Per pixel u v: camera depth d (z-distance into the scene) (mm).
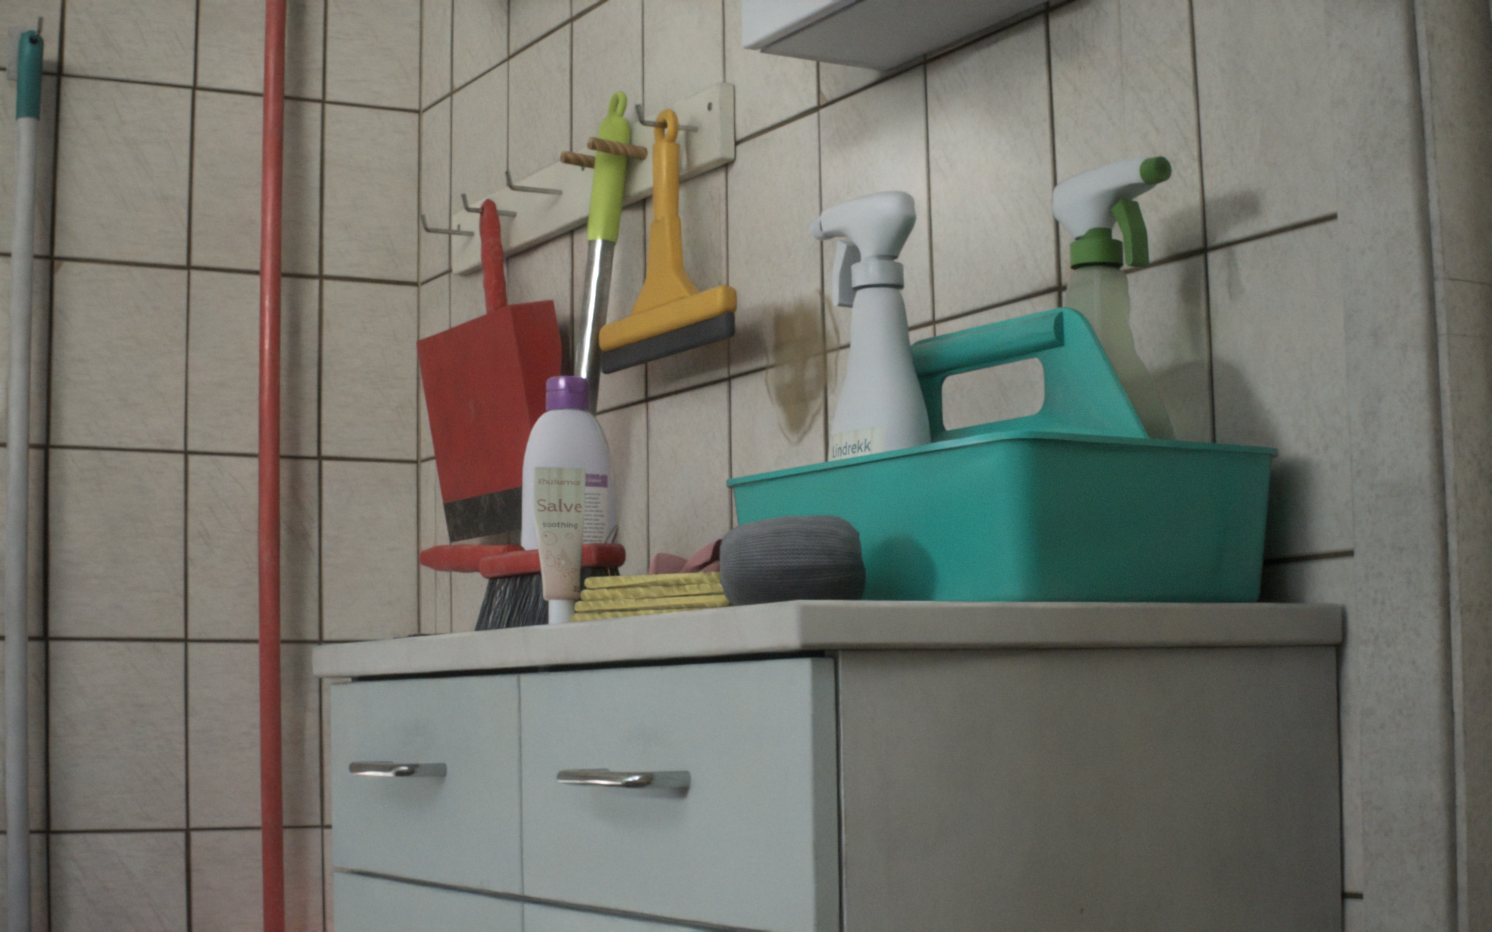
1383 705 1324
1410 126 1323
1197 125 1511
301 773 2543
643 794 1341
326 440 2599
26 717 2327
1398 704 1314
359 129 2655
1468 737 1282
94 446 2460
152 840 2447
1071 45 1630
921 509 1353
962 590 1324
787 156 1967
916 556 1359
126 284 2496
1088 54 1613
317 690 2562
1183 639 1306
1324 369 1400
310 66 2632
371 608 2605
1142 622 1291
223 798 2494
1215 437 1487
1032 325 1422
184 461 2512
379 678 1810
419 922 1630
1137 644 1290
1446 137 1323
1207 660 1324
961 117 1746
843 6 1663
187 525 2506
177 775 2470
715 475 2051
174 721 2474
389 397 2643
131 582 2466
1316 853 1353
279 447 2502
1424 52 1325
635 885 1346
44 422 2435
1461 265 1318
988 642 1237
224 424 2538
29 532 2414
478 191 2537
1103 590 1316
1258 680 1342
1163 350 1533
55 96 2474
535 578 1639
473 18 2575
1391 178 1334
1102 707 1281
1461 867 1276
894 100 1826
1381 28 1343
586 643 1385
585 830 1405
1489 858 1282
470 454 2381
